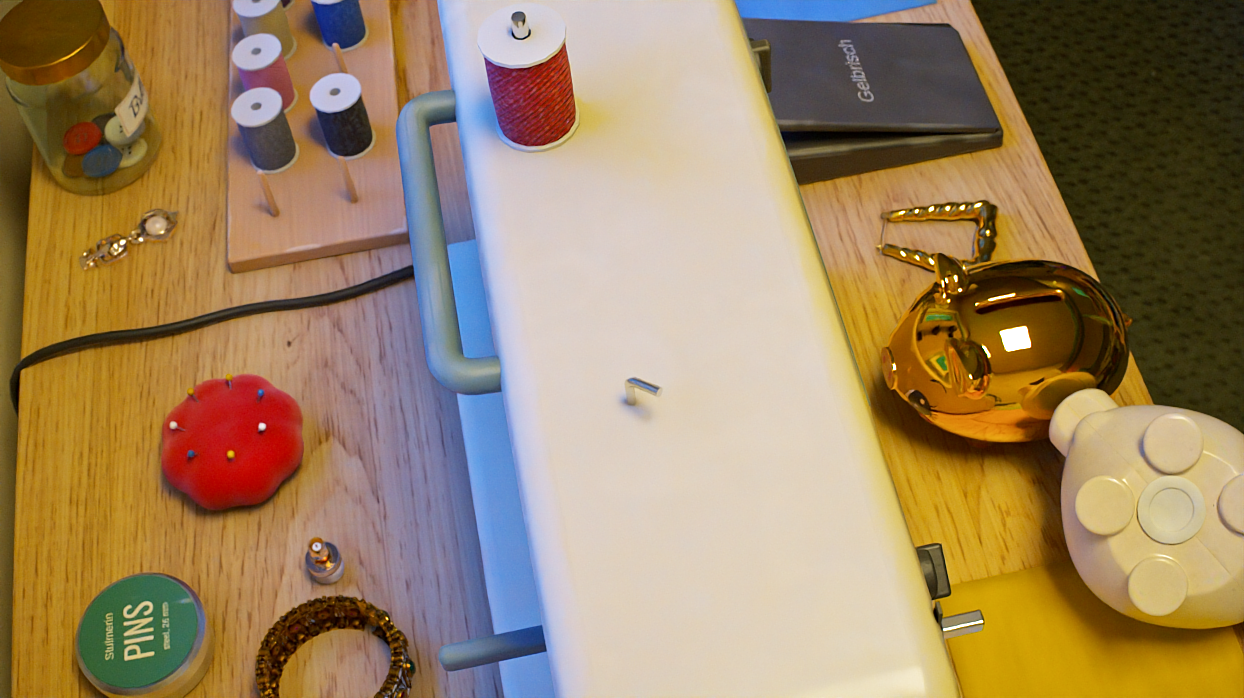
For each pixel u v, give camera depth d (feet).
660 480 1.546
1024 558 2.488
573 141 1.809
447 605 2.527
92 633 2.458
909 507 2.559
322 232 2.945
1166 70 6.330
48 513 2.686
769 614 1.454
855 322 2.776
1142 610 2.193
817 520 1.506
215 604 2.560
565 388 1.617
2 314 3.318
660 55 1.877
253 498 2.598
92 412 2.802
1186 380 5.481
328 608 2.486
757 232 1.711
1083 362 2.420
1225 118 6.159
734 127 1.801
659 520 1.521
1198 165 6.032
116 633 2.455
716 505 1.525
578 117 1.823
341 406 2.765
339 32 3.176
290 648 2.493
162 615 2.468
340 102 2.942
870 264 2.846
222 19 3.370
